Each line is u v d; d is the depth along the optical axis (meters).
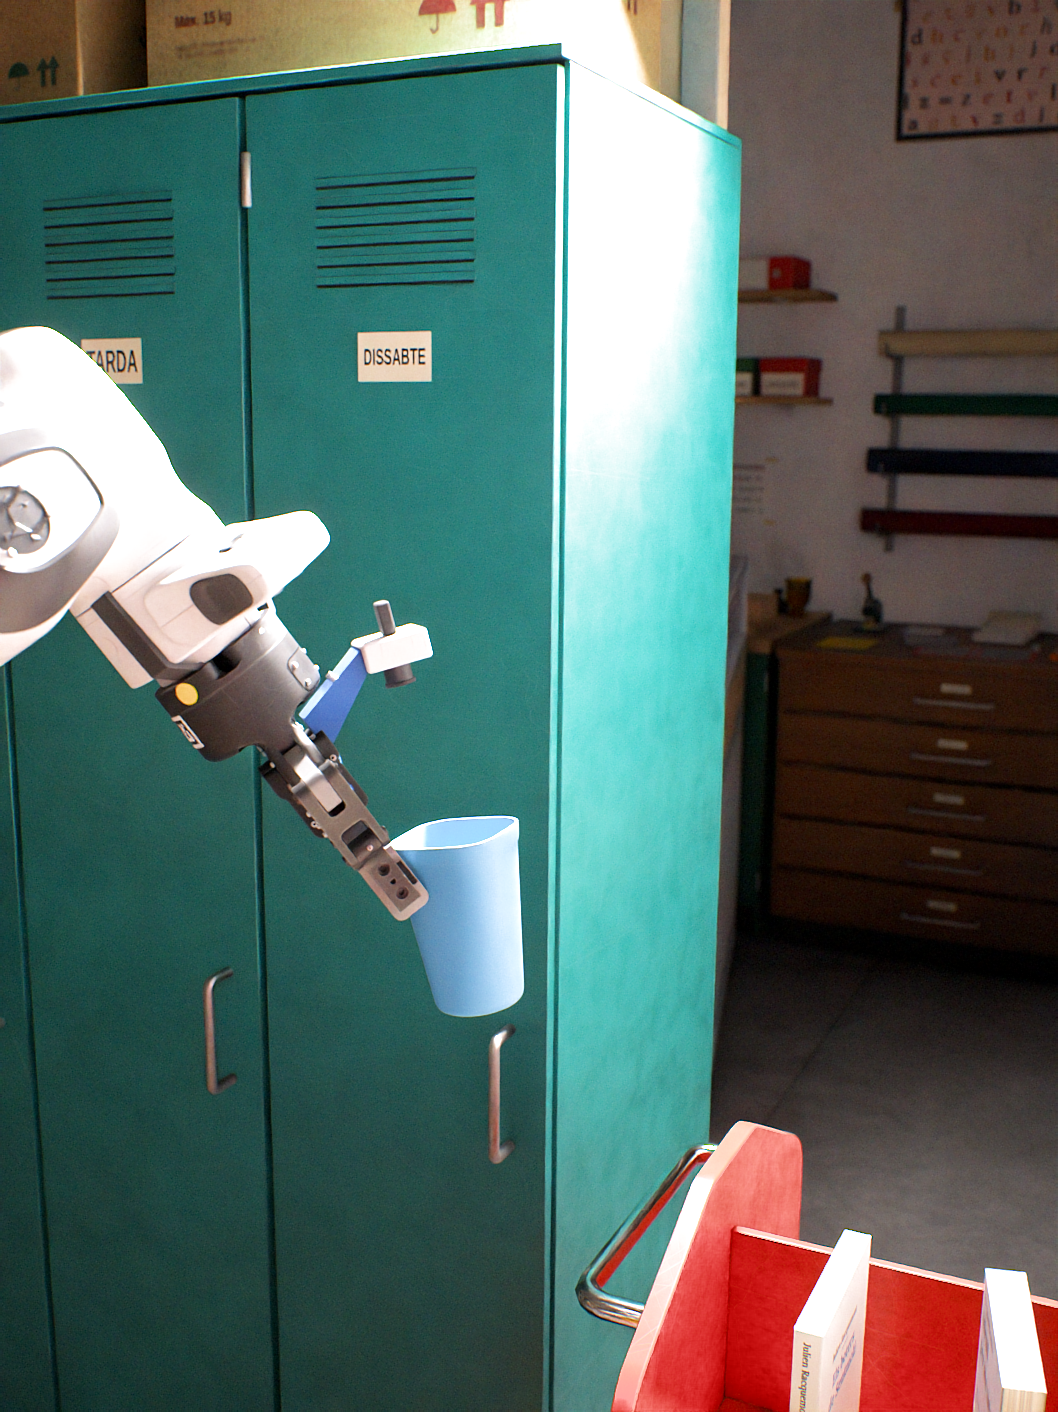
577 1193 1.372
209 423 1.329
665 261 1.362
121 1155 1.531
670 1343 0.981
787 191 4.693
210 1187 1.485
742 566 3.886
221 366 1.314
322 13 1.292
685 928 1.586
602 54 1.341
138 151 1.314
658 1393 0.968
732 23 4.677
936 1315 1.031
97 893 1.483
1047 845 3.989
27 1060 1.568
